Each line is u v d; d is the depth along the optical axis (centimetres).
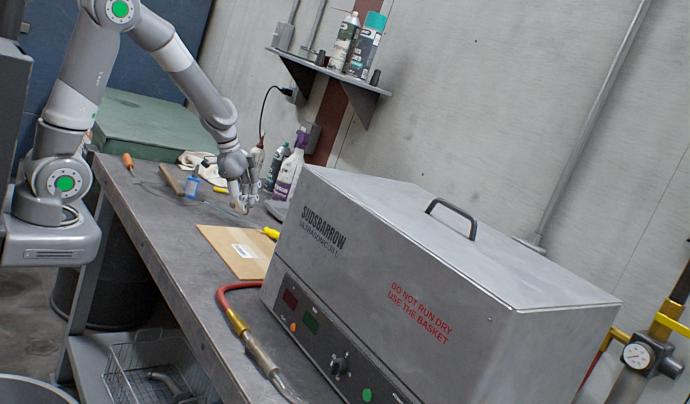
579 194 116.0
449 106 147.9
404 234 82.1
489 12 141.1
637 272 105.0
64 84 105.0
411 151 157.1
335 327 91.0
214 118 132.9
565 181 117.3
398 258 81.9
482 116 138.7
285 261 105.8
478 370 68.5
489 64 139.1
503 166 131.9
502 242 99.8
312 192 101.6
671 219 101.5
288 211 107.2
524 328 68.4
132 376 174.8
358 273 88.6
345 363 87.3
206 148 203.1
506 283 74.8
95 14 102.4
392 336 80.8
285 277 104.6
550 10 127.1
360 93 165.6
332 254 94.5
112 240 215.3
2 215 108.6
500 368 68.9
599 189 112.8
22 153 256.0
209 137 223.7
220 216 154.9
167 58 117.6
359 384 84.7
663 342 95.0
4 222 106.2
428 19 158.4
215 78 271.0
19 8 108.4
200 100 128.5
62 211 119.8
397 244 82.4
